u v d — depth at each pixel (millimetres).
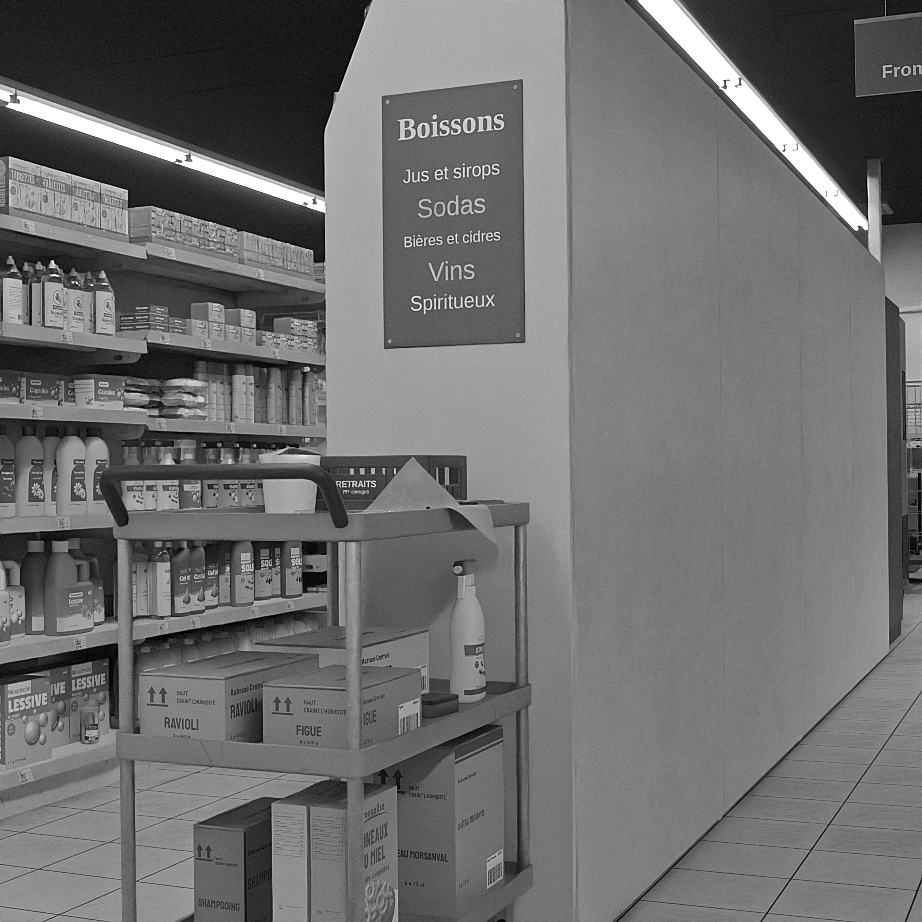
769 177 4949
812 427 5678
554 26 2984
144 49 6693
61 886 3590
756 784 4691
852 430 6686
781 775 4824
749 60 6972
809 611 5568
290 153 8918
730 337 4355
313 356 6084
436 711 2679
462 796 2680
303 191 9821
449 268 3070
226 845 2491
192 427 5244
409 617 3106
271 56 6833
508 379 3021
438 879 2661
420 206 3096
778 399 5040
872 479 7315
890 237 11713
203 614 5339
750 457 4598
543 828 2987
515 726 3012
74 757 4603
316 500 2883
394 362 3122
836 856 3800
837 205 10295
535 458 2997
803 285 5534
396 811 2449
